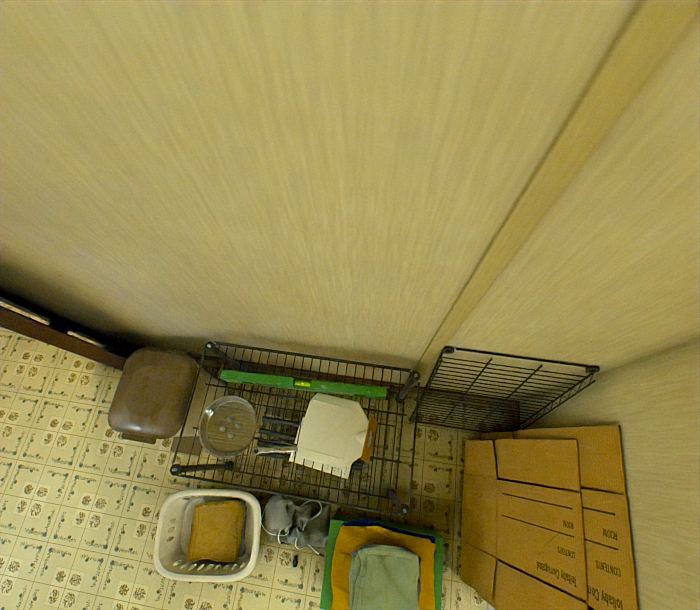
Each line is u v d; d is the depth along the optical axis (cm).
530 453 102.5
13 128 40.8
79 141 41.1
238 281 71.3
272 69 29.6
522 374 101.8
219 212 50.0
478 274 53.6
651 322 60.9
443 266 54.2
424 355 96.8
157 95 33.7
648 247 43.2
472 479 126.1
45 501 135.5
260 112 33.7
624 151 31.8
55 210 56.4
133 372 109.9
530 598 92.0
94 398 148.0
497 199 39.5
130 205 51.8
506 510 106.4
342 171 39.2
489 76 27.6
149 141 39.4
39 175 48.4
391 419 140.6
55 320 124.6
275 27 26.6
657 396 71.3
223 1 25.5
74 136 40.5
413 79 28.7
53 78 33.7
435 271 56.0
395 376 129.0
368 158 36.9
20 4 27.9
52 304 109.6
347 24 25.7
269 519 120.7
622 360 79.6
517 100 29.0
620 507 76.0
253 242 56.2
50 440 143.0
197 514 126.0
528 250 47.3
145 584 125.3
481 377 111.8
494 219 42.7
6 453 142.0
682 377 66.2
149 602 123.5
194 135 37.6
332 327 88.8
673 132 29.5
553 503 91.7
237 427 97.0
